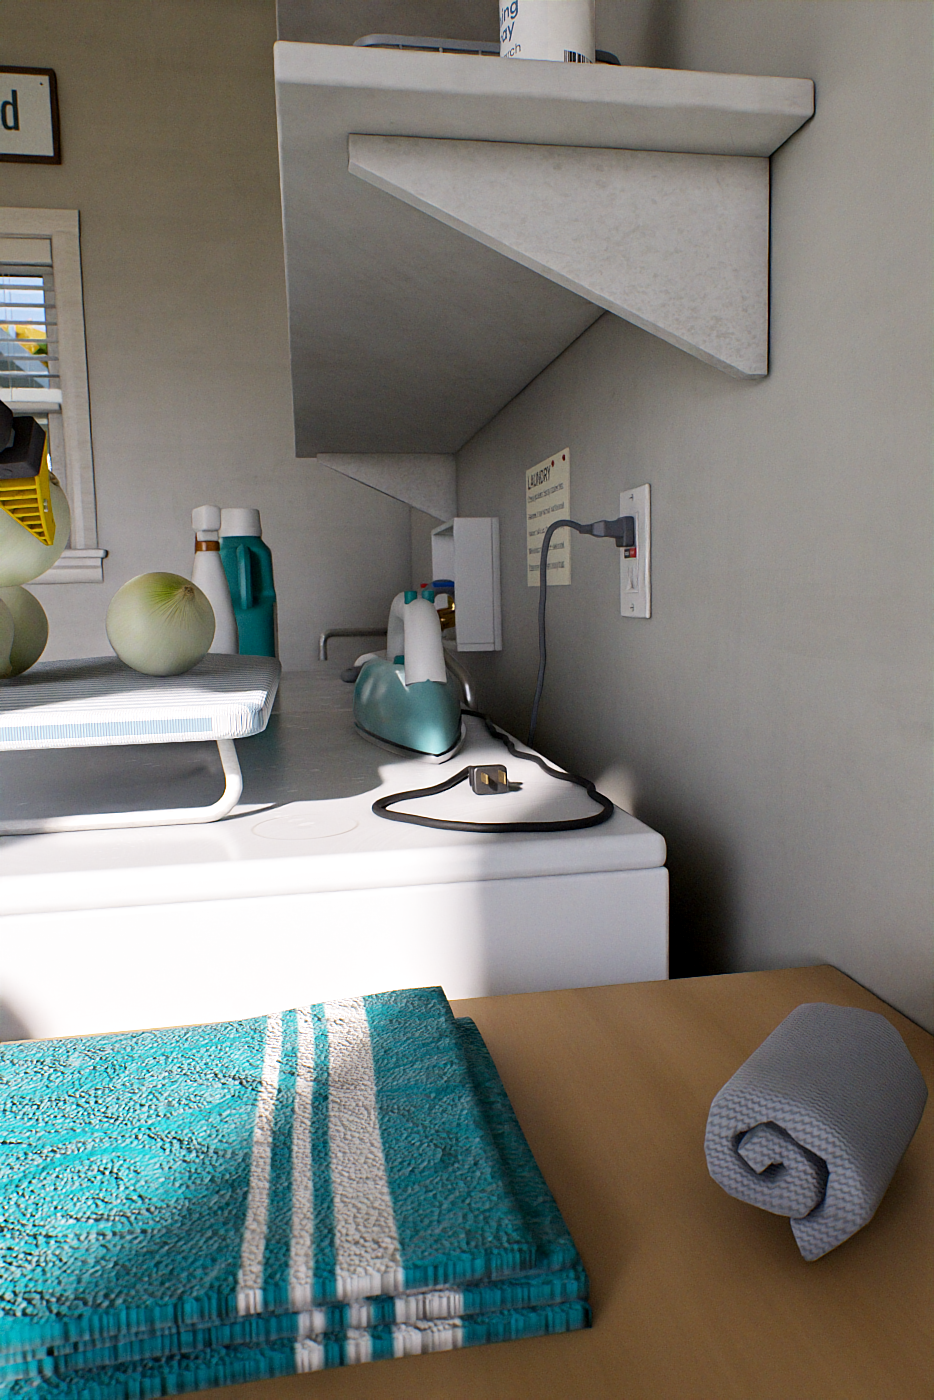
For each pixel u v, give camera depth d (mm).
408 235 705
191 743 957
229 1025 448
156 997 518
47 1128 362
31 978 506
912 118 459
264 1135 354
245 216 2460
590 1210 339
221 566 1286
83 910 510
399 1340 275
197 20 2397
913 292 464
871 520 505
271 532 2546
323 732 1013
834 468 538
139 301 2436
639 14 802
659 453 797
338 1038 431
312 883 527
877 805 510
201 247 2449
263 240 2473
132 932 513
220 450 2504
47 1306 266
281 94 504
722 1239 322
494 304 879
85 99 2371
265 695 623
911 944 485
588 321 941
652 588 825
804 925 591
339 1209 309
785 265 582
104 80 2374
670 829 805
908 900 486
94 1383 261
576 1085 425
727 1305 293
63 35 2349
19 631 773
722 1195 346
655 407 801
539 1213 310
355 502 2575
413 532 2549
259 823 611
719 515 687
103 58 2369
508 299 865
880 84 483
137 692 651
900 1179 353
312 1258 283
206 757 870
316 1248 287
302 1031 438
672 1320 287
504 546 1417
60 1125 364
